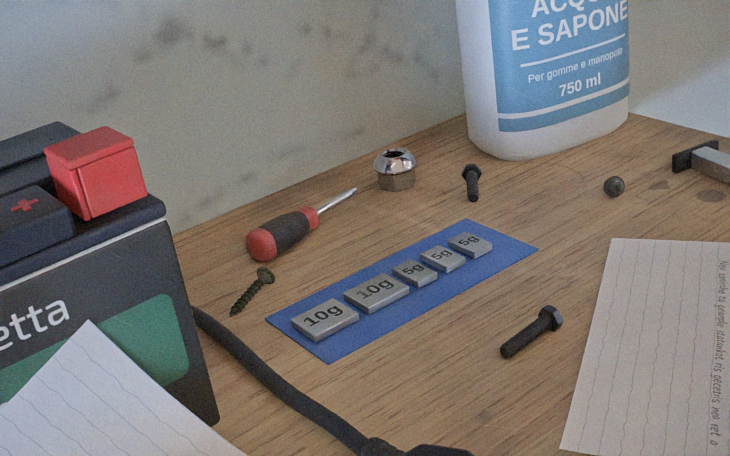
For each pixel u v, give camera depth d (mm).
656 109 733
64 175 296
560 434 321
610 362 350
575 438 316
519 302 397
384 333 390
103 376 312
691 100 758
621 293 390
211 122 501
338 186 529
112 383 315
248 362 375
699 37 739
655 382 336
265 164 530
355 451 316
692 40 735
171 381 331
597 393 336
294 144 538
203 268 464
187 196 506
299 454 330
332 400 355
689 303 377
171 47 475
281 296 430
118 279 307
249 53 503
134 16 458
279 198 526
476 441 324
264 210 514
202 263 469
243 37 498
